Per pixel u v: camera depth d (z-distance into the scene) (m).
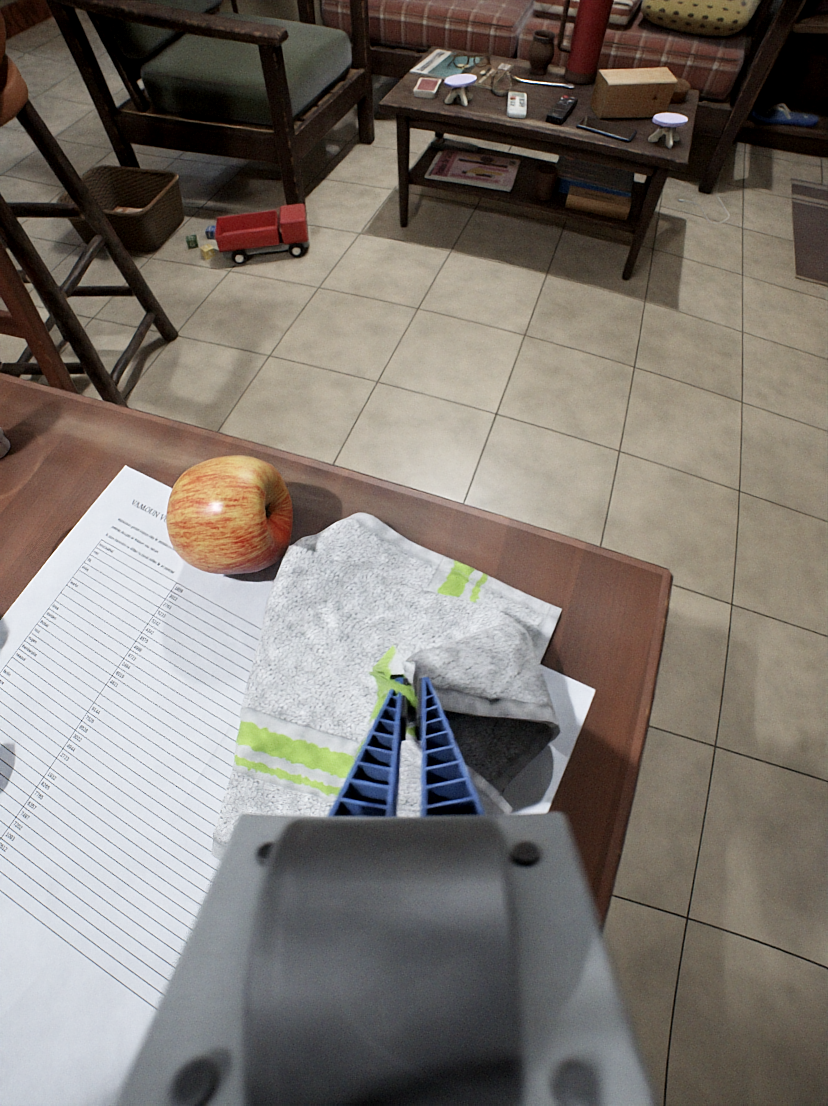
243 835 0.118
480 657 0.287
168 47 1.676
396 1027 0.067
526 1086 0.069
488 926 0.074
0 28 0.891
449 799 0.172
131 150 1.837
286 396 1.468
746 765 1.040
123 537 0.394
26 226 1.896
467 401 1.462
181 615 0.367
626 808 0.314
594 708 0.342
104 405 0.456
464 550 0.392
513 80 1.550
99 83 1.648
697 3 1.670
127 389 1.489
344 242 1.801
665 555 1.258
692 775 1.034
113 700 0.340
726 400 1.490
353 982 0.070
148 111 1.741
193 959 0.088
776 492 1.346
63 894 0.287
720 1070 0.815
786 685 1.115
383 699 0.252
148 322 1.443
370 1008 0.068
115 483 0.416
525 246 1.802
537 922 0.095
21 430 0.444
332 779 0.312
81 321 1.632
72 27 1.535
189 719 0.336
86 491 0.414
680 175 2.090
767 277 1.776
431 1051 0.066
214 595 0.374
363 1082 0.066
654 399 1.481
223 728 0.334
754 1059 0.822
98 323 1.625
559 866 0.107
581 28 1.434
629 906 0.928
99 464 0.426
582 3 1.400
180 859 0.298
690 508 1.319
